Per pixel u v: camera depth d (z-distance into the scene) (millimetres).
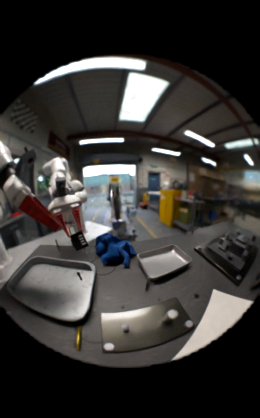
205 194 2511
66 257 269
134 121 2873
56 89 690
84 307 103
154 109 2041
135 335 65
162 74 588
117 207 1877
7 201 893
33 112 813
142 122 2919
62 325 66
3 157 68
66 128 2661
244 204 3173
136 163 5125
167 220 2692
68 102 1339
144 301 139
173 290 153
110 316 101
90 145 4531
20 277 122
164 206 2821
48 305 94
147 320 91
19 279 116
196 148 4138
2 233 493
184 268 211
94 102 1643
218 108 927
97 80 825
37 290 117
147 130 3539
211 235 347
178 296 134
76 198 319
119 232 1461
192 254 259
